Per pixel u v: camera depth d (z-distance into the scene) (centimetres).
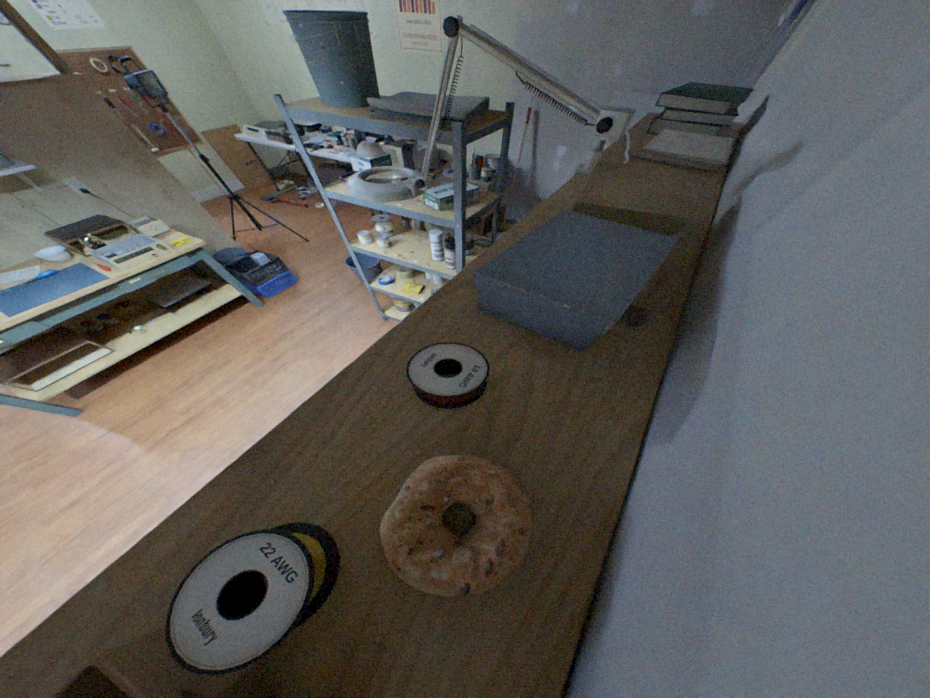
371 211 346.2
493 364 25.3
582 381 24.3
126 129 173.0
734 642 8.8
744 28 166.3
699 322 25.4
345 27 84.7
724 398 16.1
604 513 18.1
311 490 18.7
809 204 20.3
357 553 16.6
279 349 218.7
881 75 22.1
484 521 16.2
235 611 13.1
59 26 234.0
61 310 152.9
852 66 28.8
